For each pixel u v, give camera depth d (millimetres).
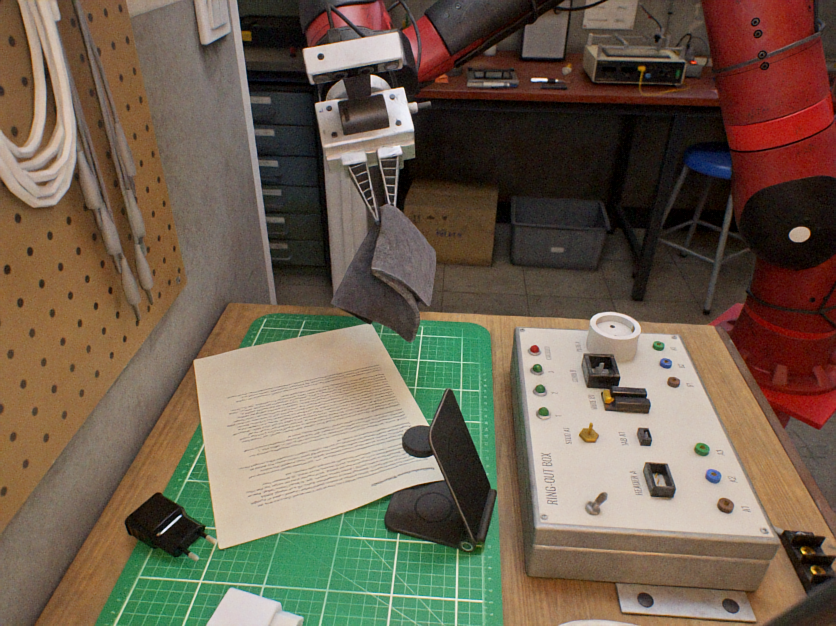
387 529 539
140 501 565
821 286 927
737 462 528
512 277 2609
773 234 746
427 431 517
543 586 499
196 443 622
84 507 534
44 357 453
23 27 415
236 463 599
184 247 707
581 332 685
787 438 641
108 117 496
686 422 568
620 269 2676
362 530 538
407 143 640
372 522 545
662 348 658
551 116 2756
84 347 502
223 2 749
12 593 449
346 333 781
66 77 388
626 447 541
